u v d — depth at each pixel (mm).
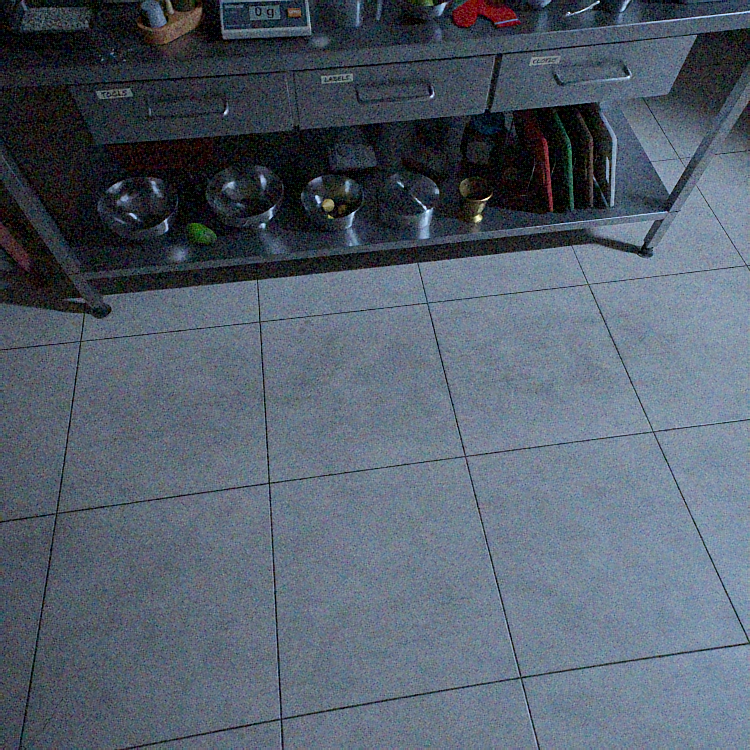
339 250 1910
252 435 1789
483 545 1623
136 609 1531
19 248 1958
